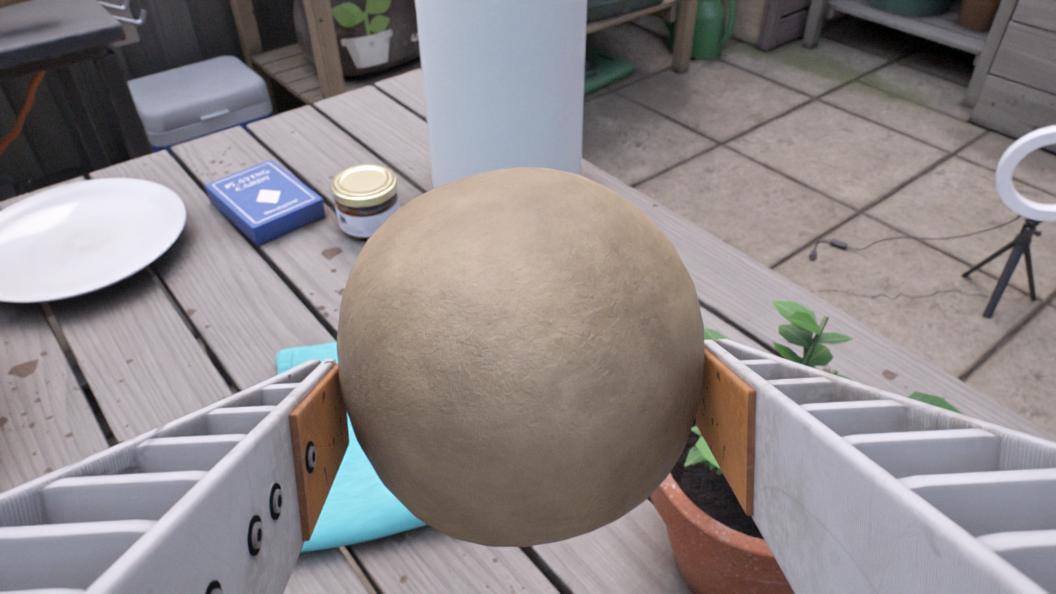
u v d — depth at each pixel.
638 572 0.415
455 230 0.098
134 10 1.949
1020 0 2.087
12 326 0.568
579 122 0.628
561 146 0.616
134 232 0.649
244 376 0.528
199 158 0.756
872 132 2.277
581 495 0.099
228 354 0.545
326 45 1.720
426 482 0.100
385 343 0.097
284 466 0.091
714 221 1.926
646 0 2.381
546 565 0.421
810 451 0.079
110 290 0.600
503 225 0.097
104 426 1.421
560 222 0.099
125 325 0.569
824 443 0.075
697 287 0.601
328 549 0.426
